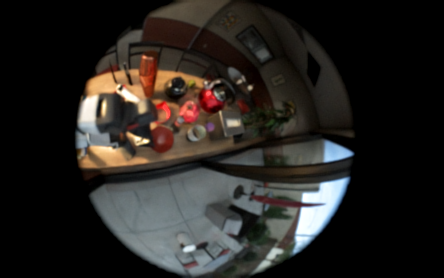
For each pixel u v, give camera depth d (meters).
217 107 0.510
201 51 1.987
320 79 0.507
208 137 0.541
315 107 1.407
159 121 0.366
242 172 0.626
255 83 3.344
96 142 0.062
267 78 2.790
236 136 1.757
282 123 1.021
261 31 0.951
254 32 1.092
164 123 0.382
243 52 2.108
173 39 1.081
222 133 0.437
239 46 1.824
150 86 0.256
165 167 0.931
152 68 0.178
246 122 1.499
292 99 2.141
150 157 0.314
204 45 1.733
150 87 0.262
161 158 0.348
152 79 0.226
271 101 2.920
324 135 0.628
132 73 0.244
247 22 0.728
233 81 1.495
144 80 0.203
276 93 2.654
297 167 0.303
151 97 0.342
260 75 3.018
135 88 0.275
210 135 0.527
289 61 1.649
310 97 1.495
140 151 0.286
